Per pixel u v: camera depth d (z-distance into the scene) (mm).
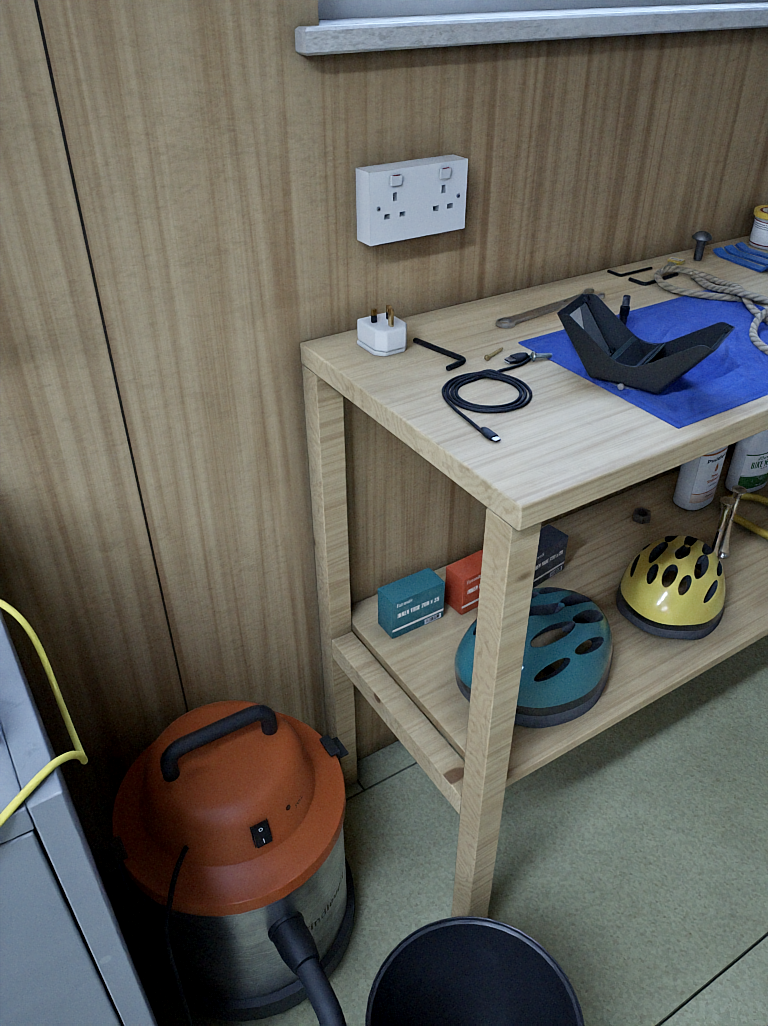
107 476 1005
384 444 1229
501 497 772
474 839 1083
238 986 1139
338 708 1423
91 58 773
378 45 892
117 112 809
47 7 734
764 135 1343
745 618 1335
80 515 1012
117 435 985
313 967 1031
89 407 948
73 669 1125
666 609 1245
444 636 1301
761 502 1598
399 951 1028
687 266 1305
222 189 905
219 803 1011
